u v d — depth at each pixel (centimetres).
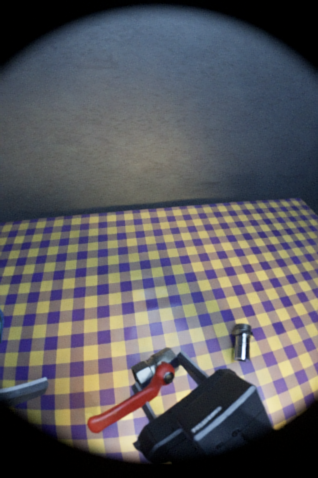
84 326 45.7
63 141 64.1
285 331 46.6
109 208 88.6
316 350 43.1
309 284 56.1
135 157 73.4
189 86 58.6
